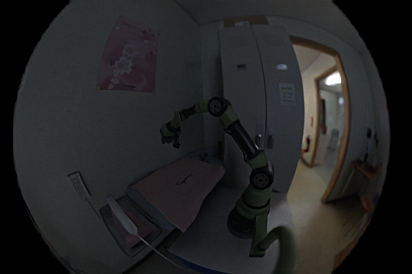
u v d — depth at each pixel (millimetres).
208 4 494
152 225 246
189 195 388
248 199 277
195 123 1028
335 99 1570
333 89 1374
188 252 216
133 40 331
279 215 313
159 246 540
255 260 142
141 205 308
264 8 367
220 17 718
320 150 1398
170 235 690
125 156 432
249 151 277
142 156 528
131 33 296
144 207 301
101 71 254
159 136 638
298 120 407
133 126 469
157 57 521
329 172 1009
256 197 253
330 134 2043
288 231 65
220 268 142
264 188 244
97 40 157
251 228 267
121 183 399
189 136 949
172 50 620
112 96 341
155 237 195
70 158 174
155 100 580
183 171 594
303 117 387
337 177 421
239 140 293
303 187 1048
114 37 227
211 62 994
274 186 531
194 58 902
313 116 1461
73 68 120
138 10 227
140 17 277
